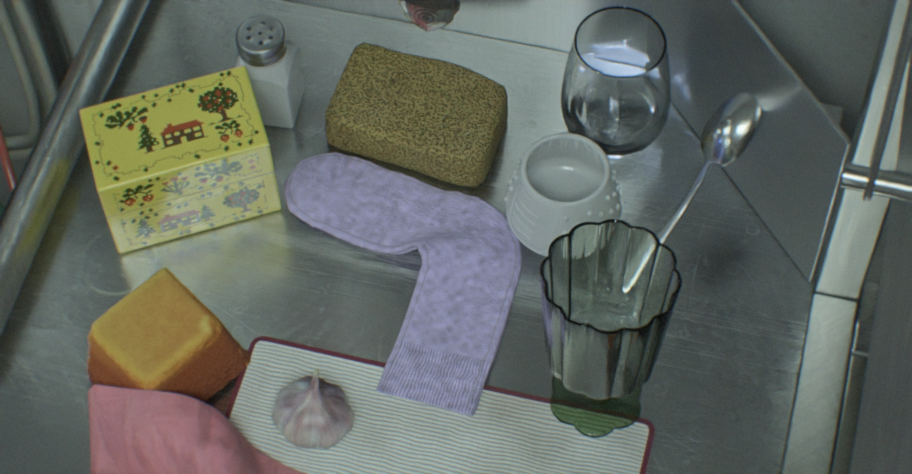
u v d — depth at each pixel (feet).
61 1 5.521
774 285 4.453
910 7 2.313
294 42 4.913
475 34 4.914
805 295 4.435
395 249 4.488
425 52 4.884
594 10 4.695
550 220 4.330
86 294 4.477
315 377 4.084
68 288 4.487
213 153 4.340
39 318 4.440
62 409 4.295
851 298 4.423
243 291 4.474
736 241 4.528
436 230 4.534
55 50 5.571
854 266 4.299
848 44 4.745
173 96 4.440
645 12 4.648
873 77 3.707
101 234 4.576
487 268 4.454
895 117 3.777
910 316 2.271
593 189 4.516
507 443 4.213
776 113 4.206
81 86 4.685
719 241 4.529
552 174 4.543
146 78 4.856
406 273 4.495
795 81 4.040
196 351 4.128
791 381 4.302
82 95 4.674
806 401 4.272
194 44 4.918
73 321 4.433
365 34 4.923
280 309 4.443
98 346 4.157
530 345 4.374
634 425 4.232
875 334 2.716
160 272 4.227
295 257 4.527
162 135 4.374
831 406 4.263
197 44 4.918
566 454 4.194
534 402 4.272
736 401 4.276
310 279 4.490
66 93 4.673
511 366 4.343
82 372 4.352
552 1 4.709
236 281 4.491
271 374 4.327
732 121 4.276
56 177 4.553
